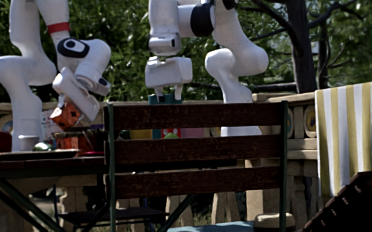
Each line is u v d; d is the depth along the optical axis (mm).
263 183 1751
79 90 2504
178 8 2203
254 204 3905
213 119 1677
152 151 1636
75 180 3440
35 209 1980
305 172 3539
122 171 2097
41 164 1920
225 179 1714
